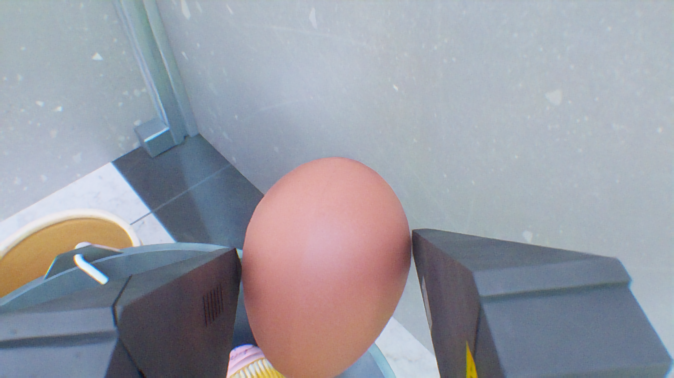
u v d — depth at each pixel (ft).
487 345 0.278
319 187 0.543
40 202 2.329
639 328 0.259
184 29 1.963
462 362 0.350
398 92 1.132
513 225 1.068
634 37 0.670
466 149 1.056
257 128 1.919
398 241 0.550
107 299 0.323
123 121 2.403
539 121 0.869
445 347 0.420
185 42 2.032
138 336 0.311
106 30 2.111
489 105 0.940
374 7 1.043
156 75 2.236
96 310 0.295
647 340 0.253
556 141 0.864
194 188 2.338
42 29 1.941
